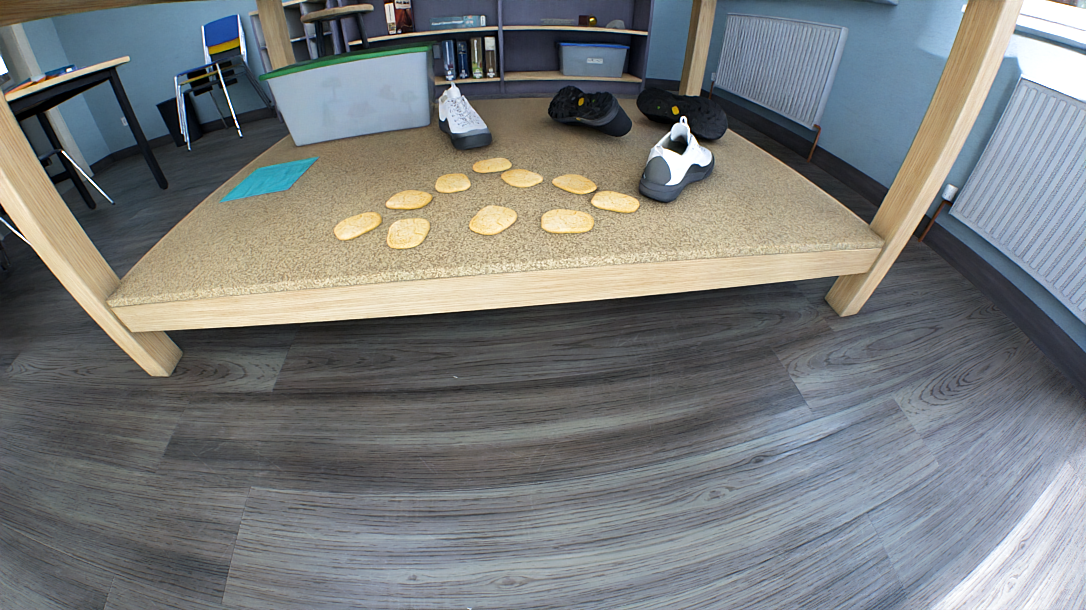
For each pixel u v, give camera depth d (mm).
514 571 369
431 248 507
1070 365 464
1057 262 498
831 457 458
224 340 631
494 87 2376
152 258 497
